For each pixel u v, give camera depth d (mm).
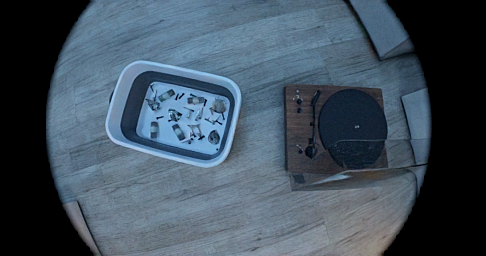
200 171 649
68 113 676
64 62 708
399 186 640
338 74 697
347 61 705
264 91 687
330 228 623
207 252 612
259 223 627
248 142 663
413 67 708
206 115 660
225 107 653
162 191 640
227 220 628
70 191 634
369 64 705
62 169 645
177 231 621
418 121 601
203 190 641
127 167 650
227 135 554
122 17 732
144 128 654
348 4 744
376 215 626
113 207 630
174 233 620
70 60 708
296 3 739
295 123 616
